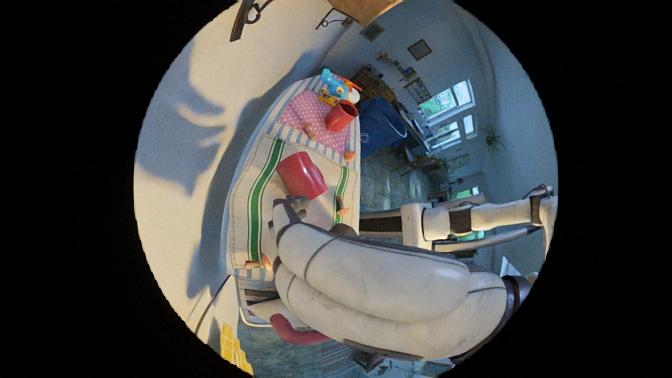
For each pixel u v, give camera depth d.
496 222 0.163
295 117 0.321
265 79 0.221
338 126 0.378
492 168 2.395
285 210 0.079
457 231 0.309
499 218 0.153
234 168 0.299
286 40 0.142
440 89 1.424
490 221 0.185
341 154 0.398
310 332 0.096
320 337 0.090
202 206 0.131
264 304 0.135
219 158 0.179
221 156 0.187
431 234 0.390
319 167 0.333
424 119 2.291
